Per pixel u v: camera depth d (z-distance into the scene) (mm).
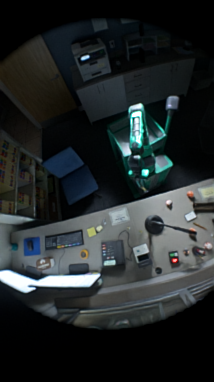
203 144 1740
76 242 1312
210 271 781
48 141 2980
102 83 2095
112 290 1032
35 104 2557
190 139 2294
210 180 1288
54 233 1414
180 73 2158
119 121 1512
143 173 879
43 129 3175
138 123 891
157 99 2608
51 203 2089
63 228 1416
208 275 774
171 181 2094
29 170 1871
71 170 1950
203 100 2558
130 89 2298
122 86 2216
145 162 1208
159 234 1210
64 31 1678
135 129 880
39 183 2113
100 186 2310
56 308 865
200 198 1248
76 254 1289
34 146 3020
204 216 1180
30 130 3277
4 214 1182
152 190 2104
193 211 1219
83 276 1062
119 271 1158
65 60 2104
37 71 2025
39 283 927
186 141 2296
